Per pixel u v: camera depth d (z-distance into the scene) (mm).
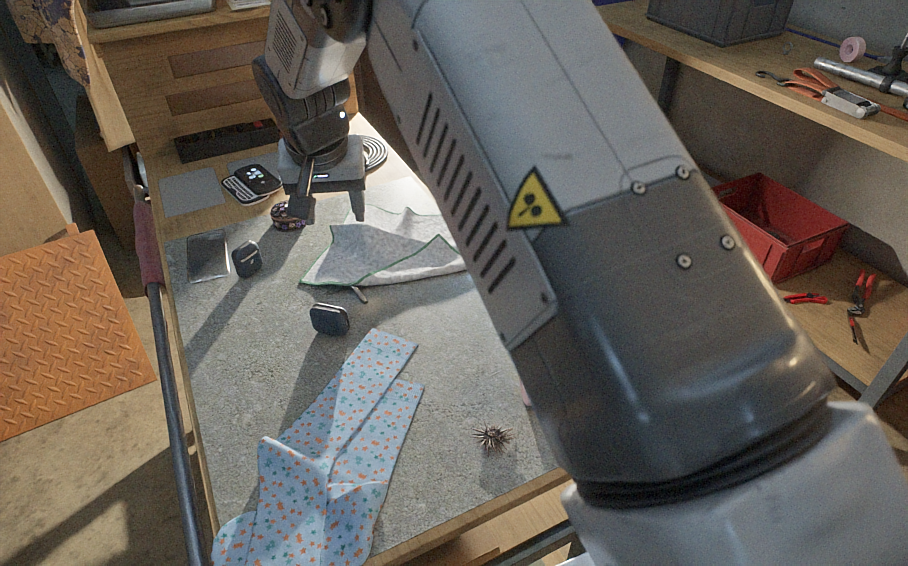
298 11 379
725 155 2365
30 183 1700
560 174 182
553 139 187
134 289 2246
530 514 894
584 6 213
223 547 616
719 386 159
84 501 1564
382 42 237
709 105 2358
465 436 722
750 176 2077
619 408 165
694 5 1804
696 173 196
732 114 2271
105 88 1822
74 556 1448
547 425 206
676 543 153
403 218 1060
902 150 1271
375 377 792
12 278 1739
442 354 828
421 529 631
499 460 695
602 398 171
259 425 739
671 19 1903
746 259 186
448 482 674
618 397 166
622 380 165
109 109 1861
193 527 689
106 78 1807
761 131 2177
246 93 1311
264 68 520
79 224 2092
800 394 163
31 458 1669
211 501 661
